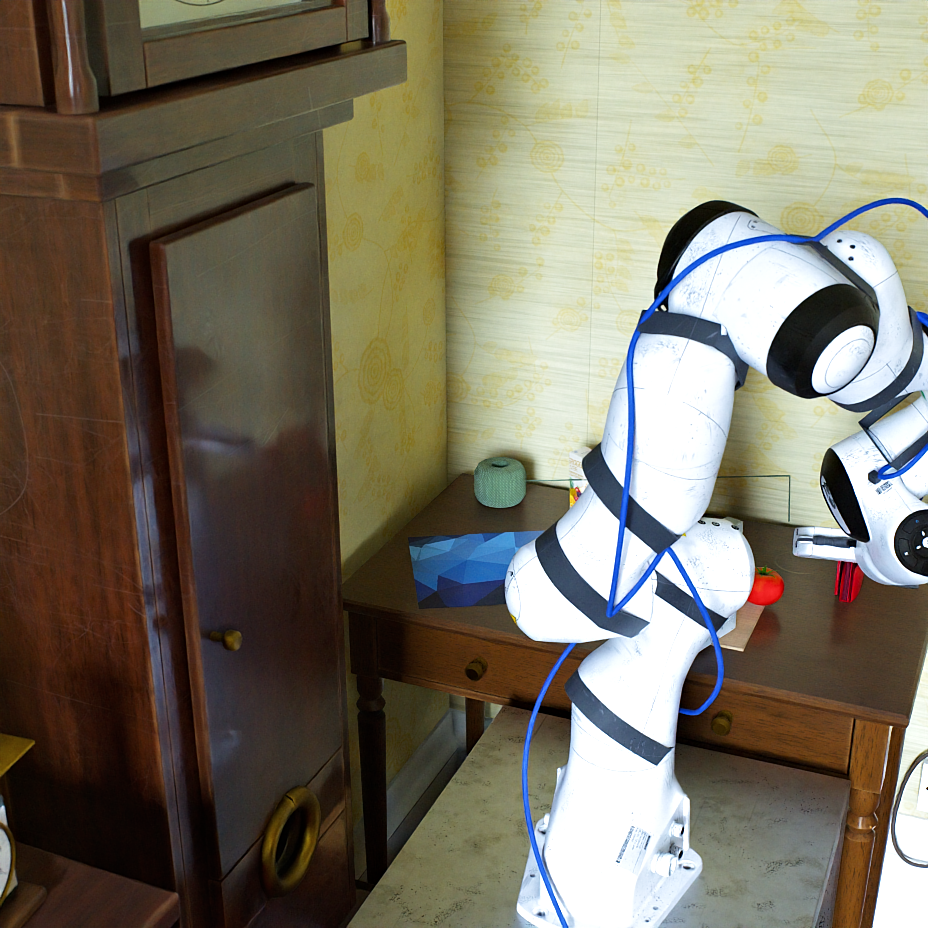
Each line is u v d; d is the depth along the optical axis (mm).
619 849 1409
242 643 1278
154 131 974
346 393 1937
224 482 1206
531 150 2058
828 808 1595
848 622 1808
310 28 1182
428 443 2229
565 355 2157
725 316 1199
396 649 1896
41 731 1262
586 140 2019
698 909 1441
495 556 1986
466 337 2214
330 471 1426
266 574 1300
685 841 1506
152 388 1115
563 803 1457
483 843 1542
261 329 1224
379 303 1989
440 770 2421
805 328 1143
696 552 1366
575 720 1448
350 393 1948
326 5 1228
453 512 2123
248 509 1251
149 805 1240
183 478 1148
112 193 998
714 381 1190
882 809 2119
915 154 1846
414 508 2217
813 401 2026
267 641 1321
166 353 1106
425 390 2186
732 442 2100
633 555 1299
